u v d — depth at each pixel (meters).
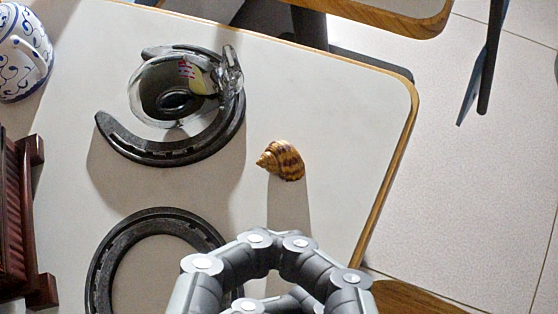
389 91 0.446
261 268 0.224
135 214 0.412
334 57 0.472
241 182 0.423
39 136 0.461
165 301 0.384
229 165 0.432
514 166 1.184
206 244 0.393
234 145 0.440
